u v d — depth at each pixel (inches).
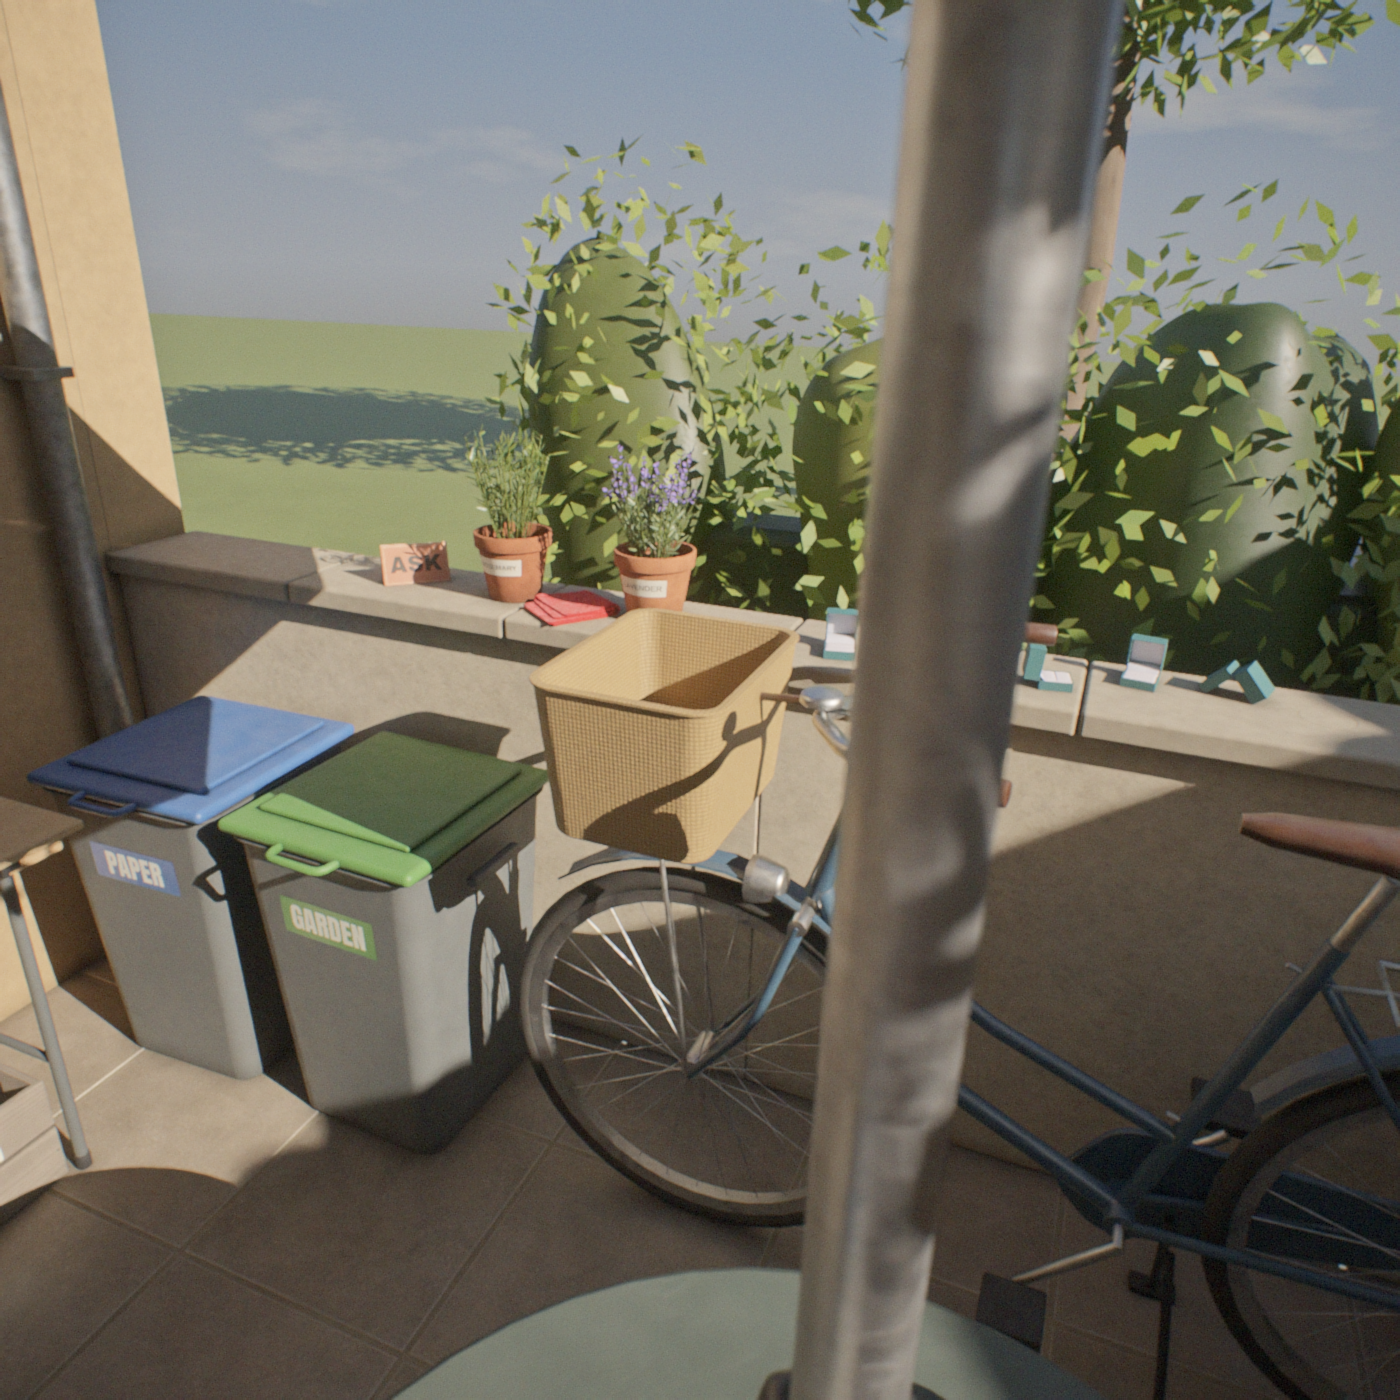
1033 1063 72.19
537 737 78.95
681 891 61.57
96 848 75.81
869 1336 13.01
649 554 76.46
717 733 50.32
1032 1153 58.43
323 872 64.25
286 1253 67.67
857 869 10.80
